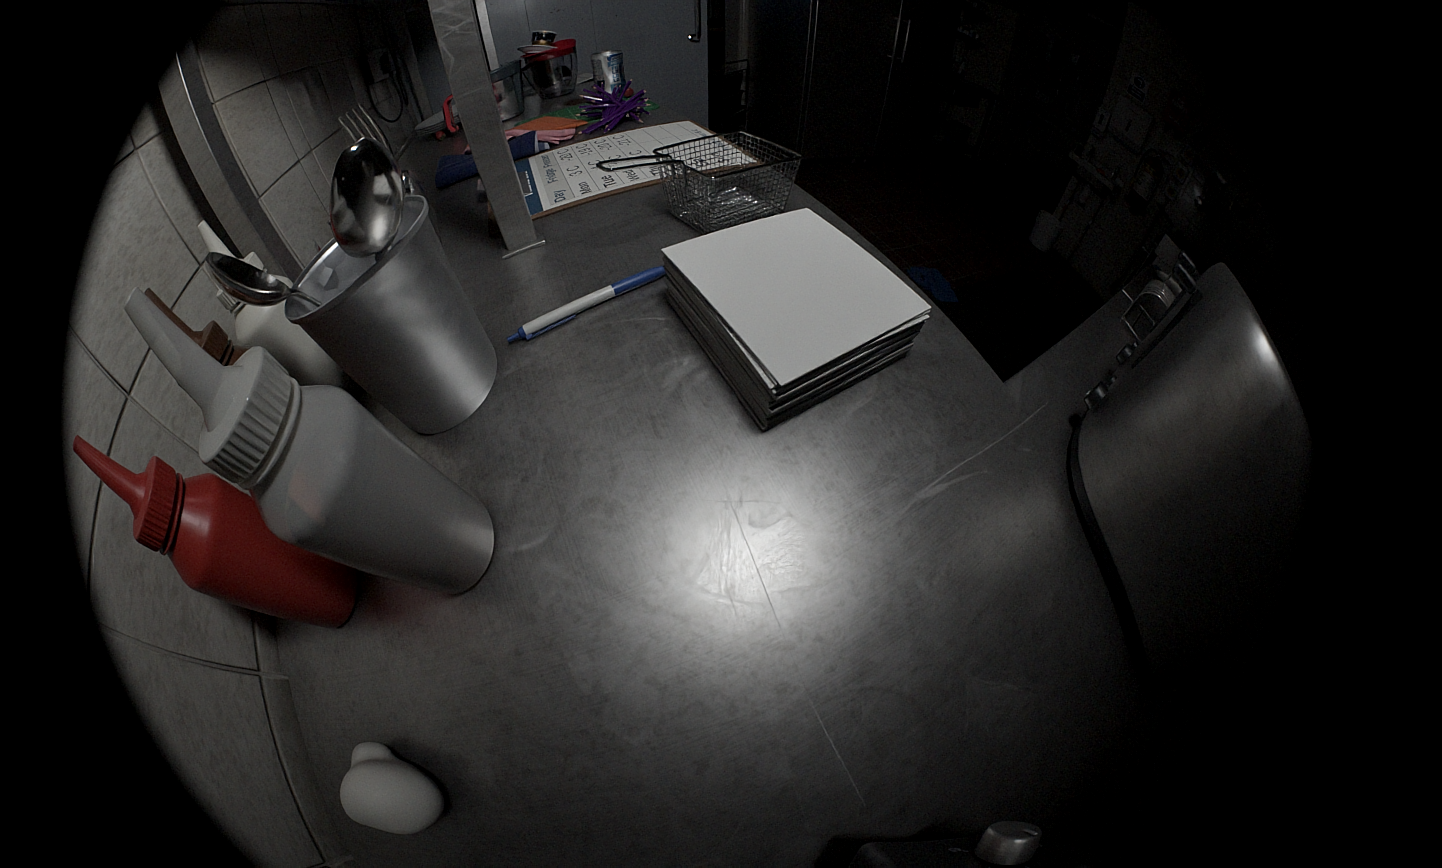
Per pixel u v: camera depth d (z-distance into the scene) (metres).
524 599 0.171
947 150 2.911
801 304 0.204
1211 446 0.064
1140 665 0.096
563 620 0.166
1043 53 1.525
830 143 2.053
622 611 0.169
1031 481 0.191
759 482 0.202
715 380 0.236
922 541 0.179
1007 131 2.506
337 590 0.145
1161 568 0.096
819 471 0.204
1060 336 1.467
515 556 0.183
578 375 0.241
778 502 0.196
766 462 0.208
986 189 2.424
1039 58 1.601
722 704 0.145
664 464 0.209
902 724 0.130
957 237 1.895
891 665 0.148
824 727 0.135
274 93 0.153
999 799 0.089
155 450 0.069
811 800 0.114
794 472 0.204
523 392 0.236
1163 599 0.090
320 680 0.128
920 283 1.604
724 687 0.149
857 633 0.158
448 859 0.079
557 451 0.214
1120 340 0.263
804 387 0.199
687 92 1.185
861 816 0.105
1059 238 1.888
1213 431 0.063
